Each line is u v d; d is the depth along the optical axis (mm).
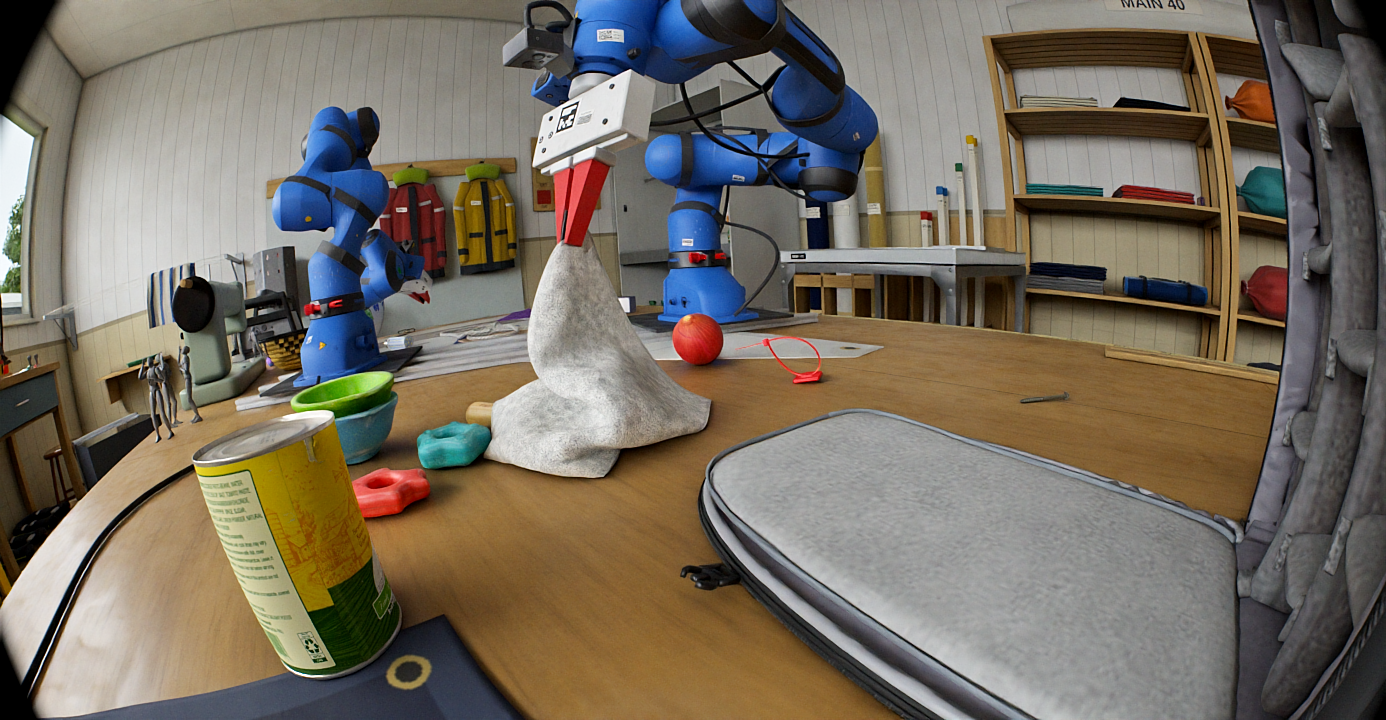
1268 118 746
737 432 420
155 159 1268
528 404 394
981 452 285
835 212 2966
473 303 3184
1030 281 1988
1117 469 263
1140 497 196
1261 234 1150
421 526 270
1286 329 117
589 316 441
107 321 1192
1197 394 374
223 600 155
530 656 169
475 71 2817
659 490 321
